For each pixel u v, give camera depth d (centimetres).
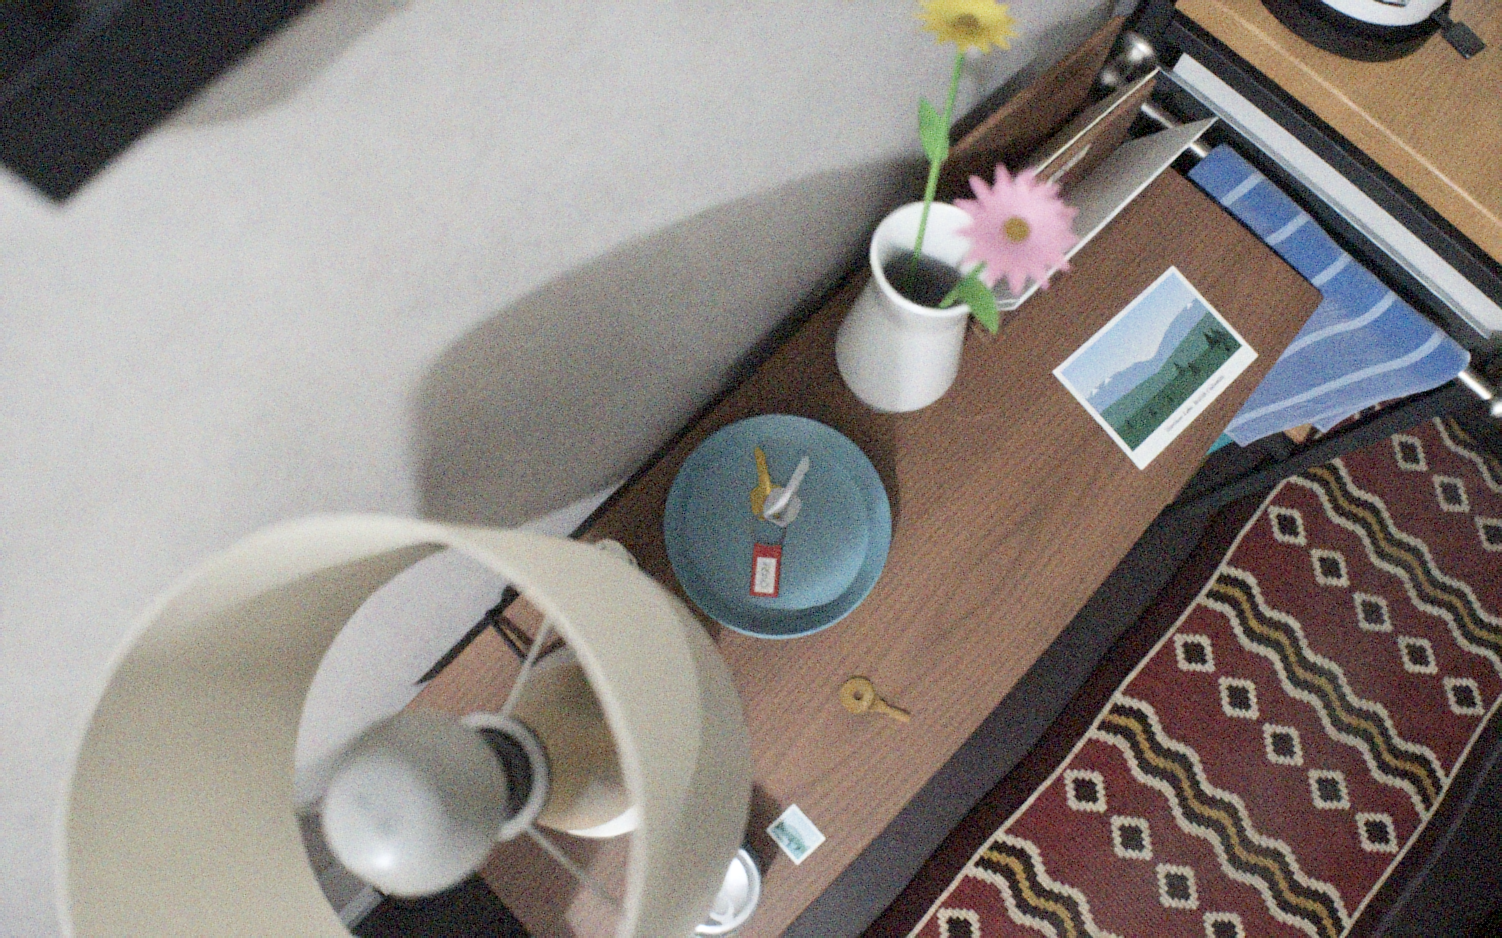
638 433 61.8
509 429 44.8
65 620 26.9
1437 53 62.1
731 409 64.3
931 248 51.0
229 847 29.5
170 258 20.7
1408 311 64.6
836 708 58.1
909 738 57.4
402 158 24.9
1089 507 61.8
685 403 65.2
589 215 35.7
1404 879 122.5
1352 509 140.8
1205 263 67.5
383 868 23.0
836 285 73.3
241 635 28.8
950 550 61.1
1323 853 124.5
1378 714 130.6
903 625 59.6
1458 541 138.7
